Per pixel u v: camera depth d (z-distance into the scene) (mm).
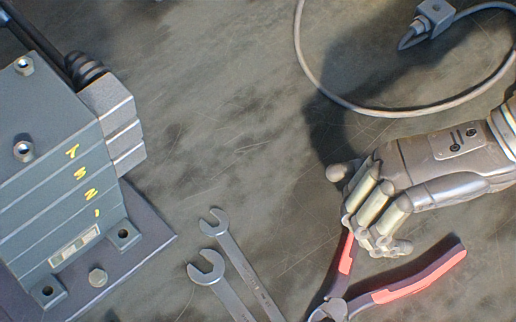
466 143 630
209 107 824
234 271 748
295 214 775
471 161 623
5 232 612
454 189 620
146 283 741
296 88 837
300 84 839
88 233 715
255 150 804
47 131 583
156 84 835
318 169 797
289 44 861
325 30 870
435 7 850
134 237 735
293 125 818
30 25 722
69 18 868
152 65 845
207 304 734
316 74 845
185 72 842
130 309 730
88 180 643
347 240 750
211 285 737
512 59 853
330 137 813
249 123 817
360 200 667
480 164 621
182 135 809
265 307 729
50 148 577
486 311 738
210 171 793
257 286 737
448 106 826
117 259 738
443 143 640
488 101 836
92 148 613
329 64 851
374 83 842
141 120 816
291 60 852
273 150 805
